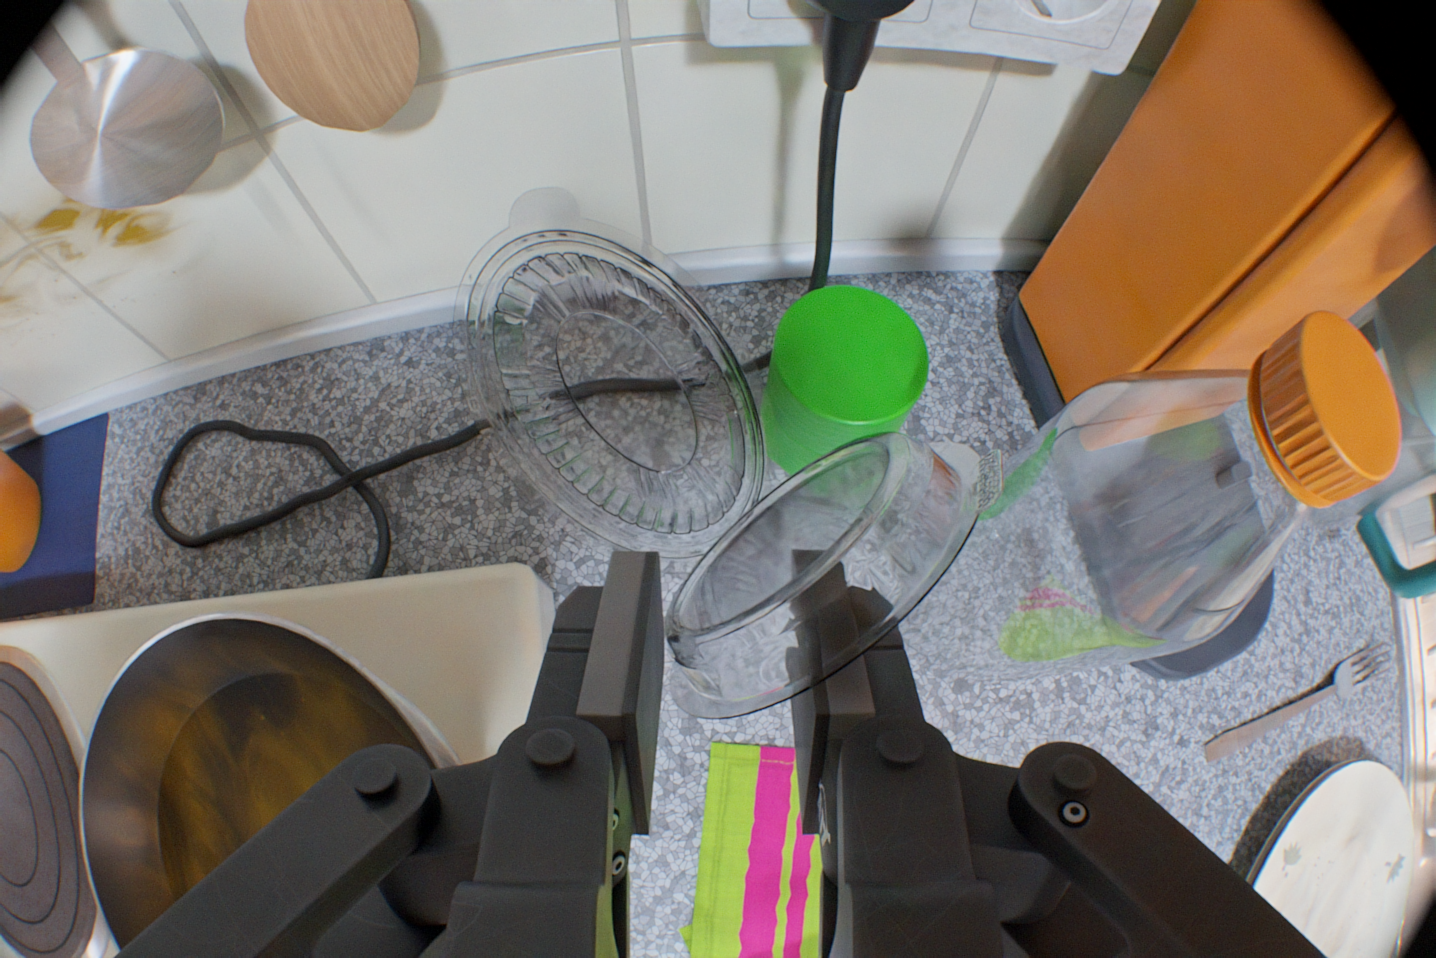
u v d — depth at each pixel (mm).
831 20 172
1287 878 291
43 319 284
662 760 342
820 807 85
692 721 346
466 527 369
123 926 216
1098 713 342
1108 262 278
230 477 378
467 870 73
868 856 64
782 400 308
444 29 208
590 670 89
